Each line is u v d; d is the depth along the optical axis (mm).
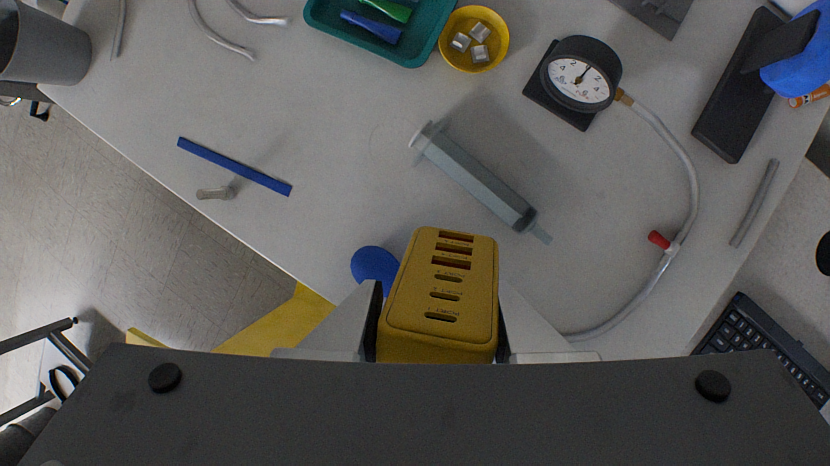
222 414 57
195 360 67
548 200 365
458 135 370
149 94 417
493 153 367
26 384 1731
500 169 368
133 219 1436
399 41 363
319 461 51
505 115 361
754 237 335
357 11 365
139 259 1456
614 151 349
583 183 357
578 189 359
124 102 424
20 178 1534
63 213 1505
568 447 50
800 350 429
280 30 383
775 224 432
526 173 365
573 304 374
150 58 411
